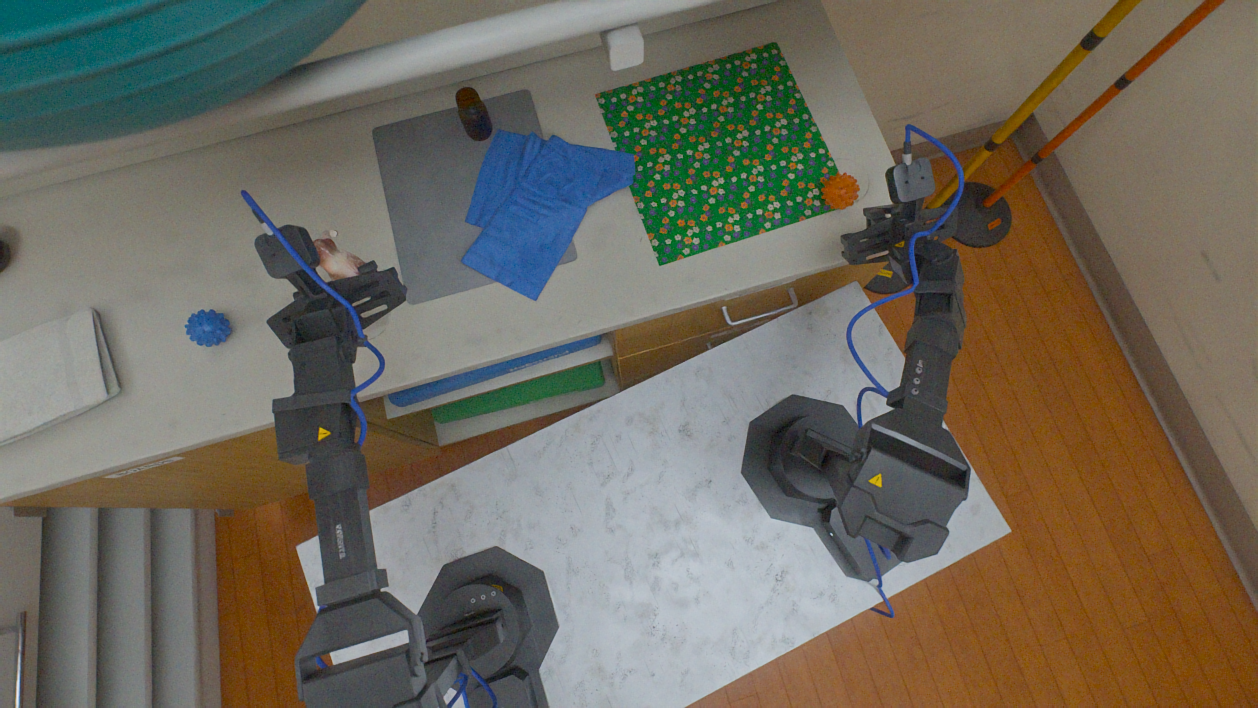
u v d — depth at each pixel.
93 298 1.003
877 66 1.458
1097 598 1.664
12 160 0.398
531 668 0.917
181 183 1.055
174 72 0.278
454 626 0.824
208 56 0.281
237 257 1.018
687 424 1.017
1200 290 1.576
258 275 1.009
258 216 0.618
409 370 0.965
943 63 1.527
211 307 0.996
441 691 0.636
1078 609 1.658
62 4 0.218
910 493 0.558
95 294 1.004
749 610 0.942
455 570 0.954
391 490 1.761
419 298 0.993
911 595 1.672
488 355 0.970
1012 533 1.710
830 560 0.959
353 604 0.535
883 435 0.585
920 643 1.641
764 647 0.928
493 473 1.000
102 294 1.004
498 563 0.956
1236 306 1.501
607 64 1.106
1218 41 1.380
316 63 0.410
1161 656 1.626
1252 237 1.424
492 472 1.000
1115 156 1.704
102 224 1.037
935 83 1.606
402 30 0.987
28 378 0.935
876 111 1.655
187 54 0.271
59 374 0.933
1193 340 1.632
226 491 1.372
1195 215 1.536
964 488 0.560
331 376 0.595
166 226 1.034
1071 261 1.915
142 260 1.019
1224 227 1.478
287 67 0.356
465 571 0.953
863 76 1.481
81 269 1.016
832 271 1.098
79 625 1.266
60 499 1.067
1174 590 1.667
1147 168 1.624
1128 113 1.633
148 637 1.407
